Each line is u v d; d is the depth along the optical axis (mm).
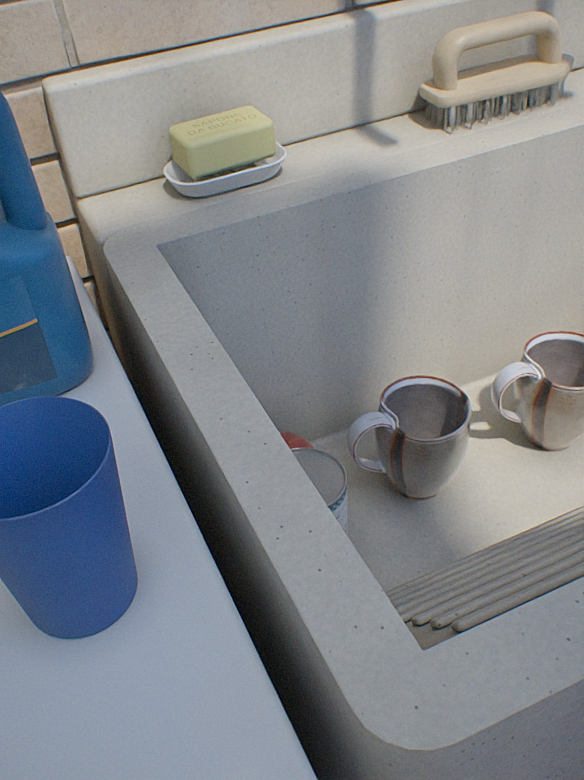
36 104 655
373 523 749
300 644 379
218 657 374
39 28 623
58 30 630
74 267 663
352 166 695
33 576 342
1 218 479
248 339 715
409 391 755
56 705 362
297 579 368
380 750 316
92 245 682
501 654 331
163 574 413
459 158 690
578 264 839
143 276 583
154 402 634
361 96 737
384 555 720
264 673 367
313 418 814
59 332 502
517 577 441
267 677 366
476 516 746
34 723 356
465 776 335
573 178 760
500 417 845
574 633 336
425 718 313
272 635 455
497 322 842
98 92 638
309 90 712
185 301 553
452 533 733
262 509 402
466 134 728
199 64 658
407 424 782
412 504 763
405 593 541
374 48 714
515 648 332
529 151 717
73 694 365
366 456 817
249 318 701
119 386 535
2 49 621
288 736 343
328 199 659
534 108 758
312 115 728
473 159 697
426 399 762
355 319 754
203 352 507
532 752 352
